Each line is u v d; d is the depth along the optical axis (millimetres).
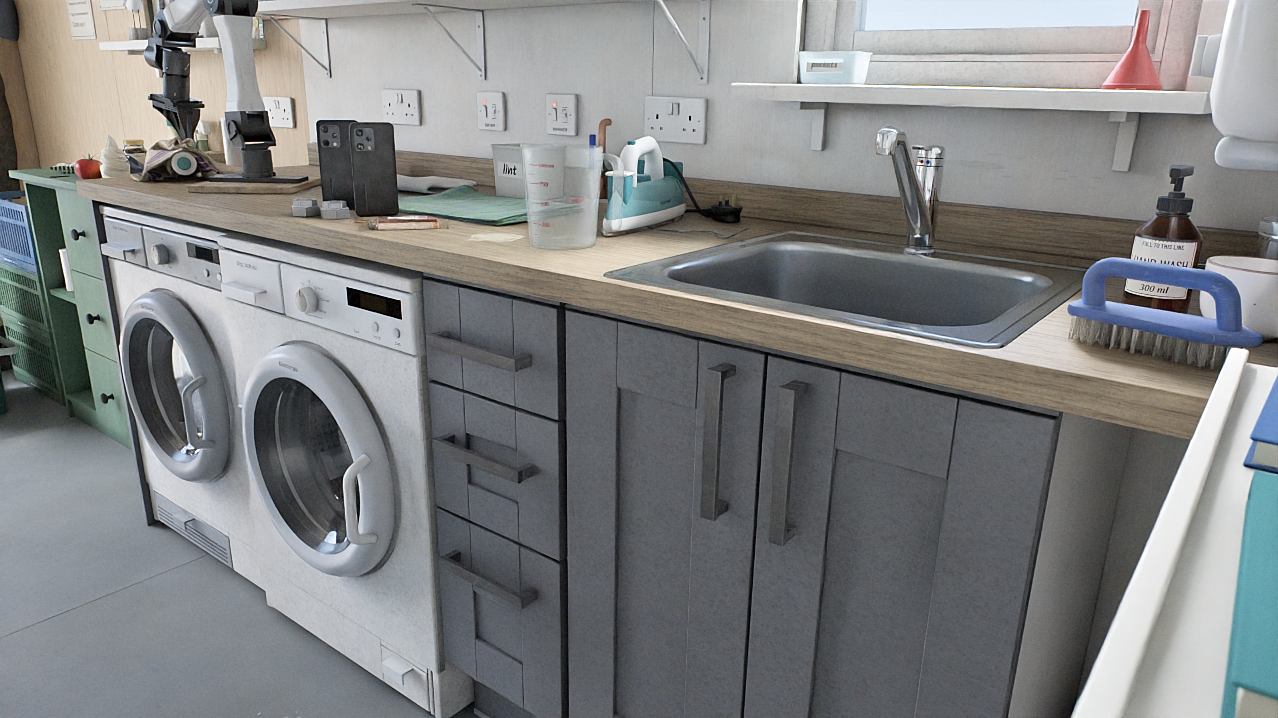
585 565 1251
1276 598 316
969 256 1280
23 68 3619
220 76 2674
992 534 863
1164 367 777
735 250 1291
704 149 1661
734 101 1598
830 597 1009
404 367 1396
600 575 1236
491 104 1970
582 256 1225
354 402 1466
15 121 3647
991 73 1344
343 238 1392
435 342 1290
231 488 1953
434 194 1866
